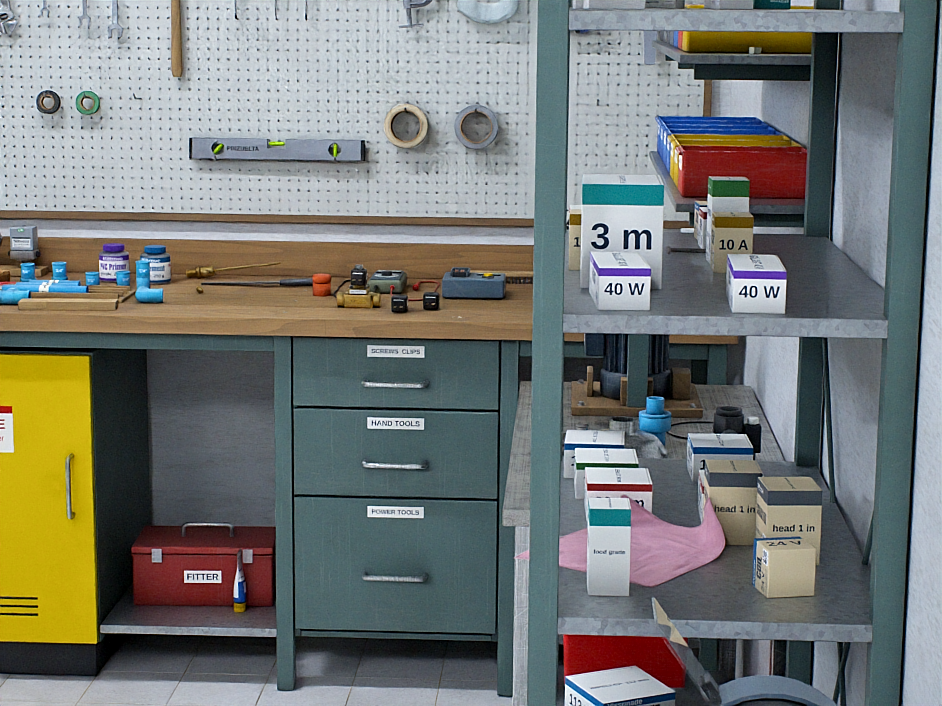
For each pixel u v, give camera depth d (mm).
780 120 3627
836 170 2850
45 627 4468
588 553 2292
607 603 2265
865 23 2072
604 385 3835
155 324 4273
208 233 4918
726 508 2503
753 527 2507
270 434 5009
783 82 3590
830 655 2818
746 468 2516
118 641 4760
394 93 4804
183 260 4912
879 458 2169
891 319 2128
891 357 2136
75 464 4391
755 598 2290
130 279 4819
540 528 2193
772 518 2411
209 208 4883
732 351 4581
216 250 4902
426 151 4827
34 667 4545
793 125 3413
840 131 2816
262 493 5040
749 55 2908
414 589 4399
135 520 4832
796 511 2411
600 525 2277
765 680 1632
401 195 4851
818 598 2293
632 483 2610
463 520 4362
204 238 4920
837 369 2798
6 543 4435
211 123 4842
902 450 2155
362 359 4304
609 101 4781
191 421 5013
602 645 3860
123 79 4833
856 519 2590
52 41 4824
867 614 2235
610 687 2884
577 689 2893
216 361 4979
